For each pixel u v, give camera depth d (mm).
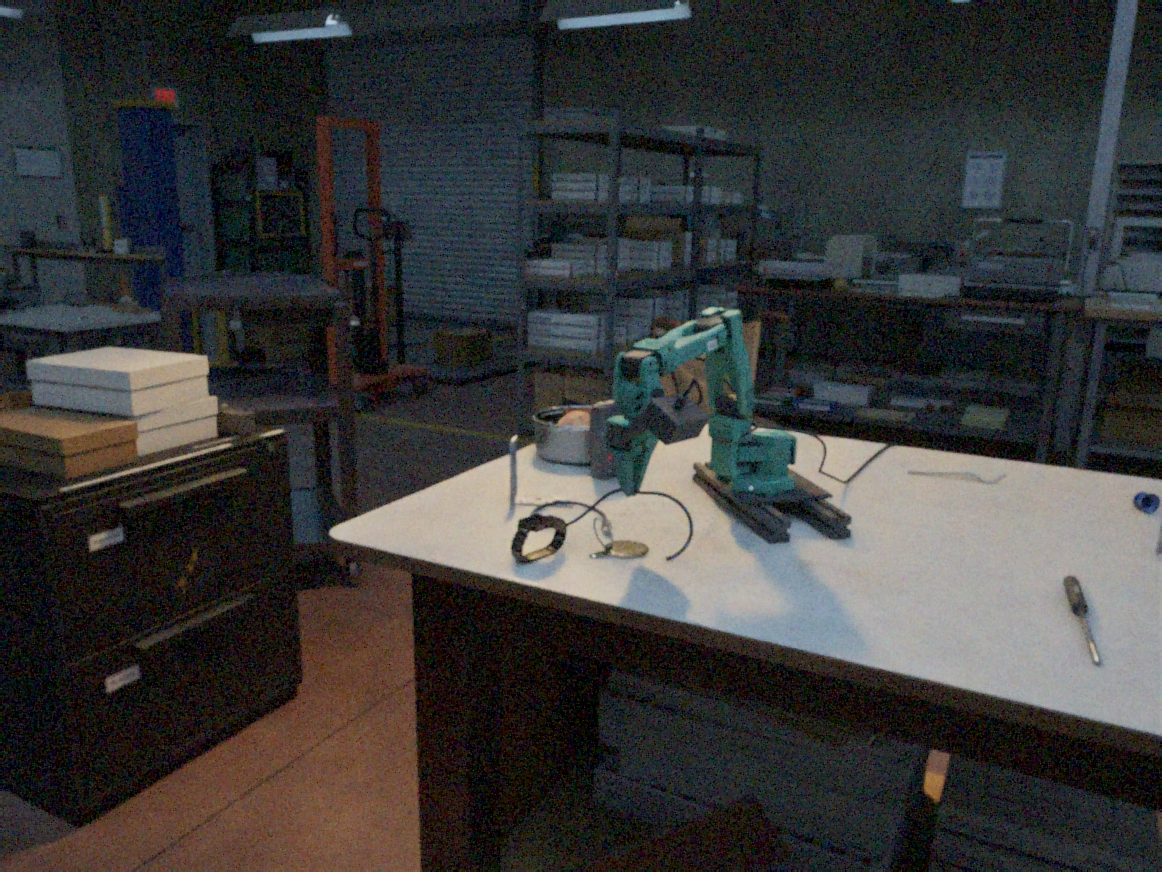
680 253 6182
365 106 10542
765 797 1400
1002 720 881
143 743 2121
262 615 2396
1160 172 7057
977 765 1426
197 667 2231
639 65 8974
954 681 832
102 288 9744
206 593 2226
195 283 3254
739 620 947
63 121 9152
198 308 2855
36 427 2020
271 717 2470
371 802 2129
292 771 2239
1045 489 1411
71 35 9112
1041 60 7395
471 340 7415
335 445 5202
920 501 1342
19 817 2057
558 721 1599
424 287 10681
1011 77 7518
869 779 1331
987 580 1060
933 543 1175
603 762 1585
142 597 2068
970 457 1585
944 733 910
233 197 10654
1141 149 7204
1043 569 1096
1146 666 866
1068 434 5340
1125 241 7257
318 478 3796
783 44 8302
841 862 1358
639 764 1530
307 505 3578
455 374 7052
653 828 1437
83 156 9377
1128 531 1231
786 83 8360
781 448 1264
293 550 2465
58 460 1957
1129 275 5347
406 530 1187
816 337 8710
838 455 1583
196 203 10792
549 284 5184
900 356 8384
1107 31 7150
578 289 5104
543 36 9387
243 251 10758
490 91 9757
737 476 1261
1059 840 1265
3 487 1894
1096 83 7253
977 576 1071
